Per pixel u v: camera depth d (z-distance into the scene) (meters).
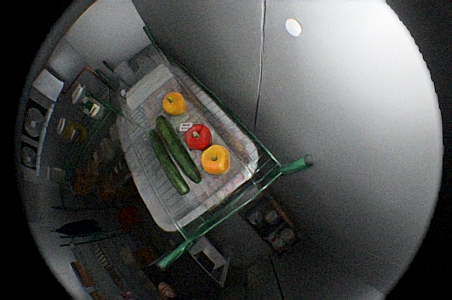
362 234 0.178
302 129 0.231
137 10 0.415
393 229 0.067
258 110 0.344
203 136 0.367
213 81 0.473
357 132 0.115
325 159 0.217
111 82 0.746
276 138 0.368
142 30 0.627
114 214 1.629
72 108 0.572
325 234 0.499
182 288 0.846
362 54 0.052
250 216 1.391
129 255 1.062
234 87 0.363
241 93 0.355
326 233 0.474
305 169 0.325
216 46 0.257
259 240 1.561
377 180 0.106
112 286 0.537
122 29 0.491
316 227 0.587
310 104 0.169
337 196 0.240
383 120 0.069
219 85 0.453
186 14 0.210
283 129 0.298
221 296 0.935
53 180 0.414
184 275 0.897
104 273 0.613
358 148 0.125
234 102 0.457
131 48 0.696
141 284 0.967
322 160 0.229
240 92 0.355
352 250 0.261
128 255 1.050
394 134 0.059
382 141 0.080
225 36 0.201
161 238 1.713
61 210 0.587
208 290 0.826
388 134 0.068
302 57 0.120
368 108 0.082
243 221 1.663
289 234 1.250
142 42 0.723
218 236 1.646
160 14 0.294
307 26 0.080
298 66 0.137
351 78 0.082
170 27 0.347
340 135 0.148
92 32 0.296
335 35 0.063
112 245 1.133
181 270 0.924
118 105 1.025
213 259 1.363
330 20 0.053
